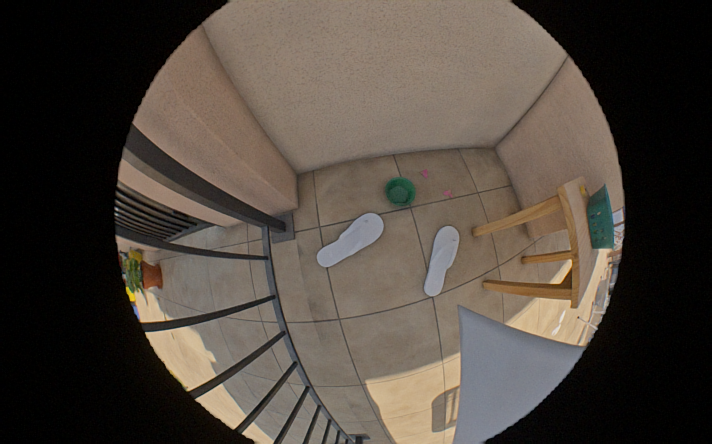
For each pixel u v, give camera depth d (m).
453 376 0.373
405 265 0.514
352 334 0.447
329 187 0.585
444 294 0.484
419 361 0.411
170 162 0.097
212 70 0.097
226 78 0.145
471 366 0.132
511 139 0.522
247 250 0.515
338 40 0.175
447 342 0.430
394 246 0.531
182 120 0.089
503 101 0.343
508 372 0.061
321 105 0.332
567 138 0.210
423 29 0.157
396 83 0.307
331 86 0.285
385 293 0.489
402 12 0.119
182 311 0.374
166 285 0.396
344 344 0.435
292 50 0.168
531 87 0.233
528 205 0.517
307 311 0.465
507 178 0.616
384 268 0.511
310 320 0.457
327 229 0.544
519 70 0.190
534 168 0.437
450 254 0.509
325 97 0.312
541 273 0.480
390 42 0.194
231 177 0.272
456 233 0.528
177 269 0.451
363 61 0.236
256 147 0.302
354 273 0.506
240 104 0.217
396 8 0.111
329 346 0.430
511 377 0.053
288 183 0.493
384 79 0.292
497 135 0.557
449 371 0.385
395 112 0.408
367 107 0.374
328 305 0.475
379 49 0.210
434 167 0.614
